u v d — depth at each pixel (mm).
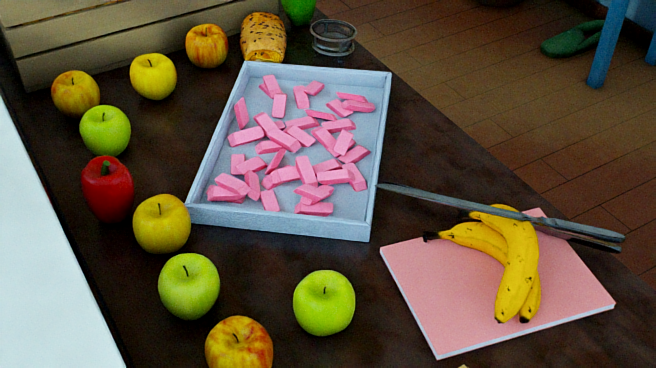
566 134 2317
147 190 1001
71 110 1089
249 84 1184
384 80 1168
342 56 1259
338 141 1039
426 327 821
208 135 1093
